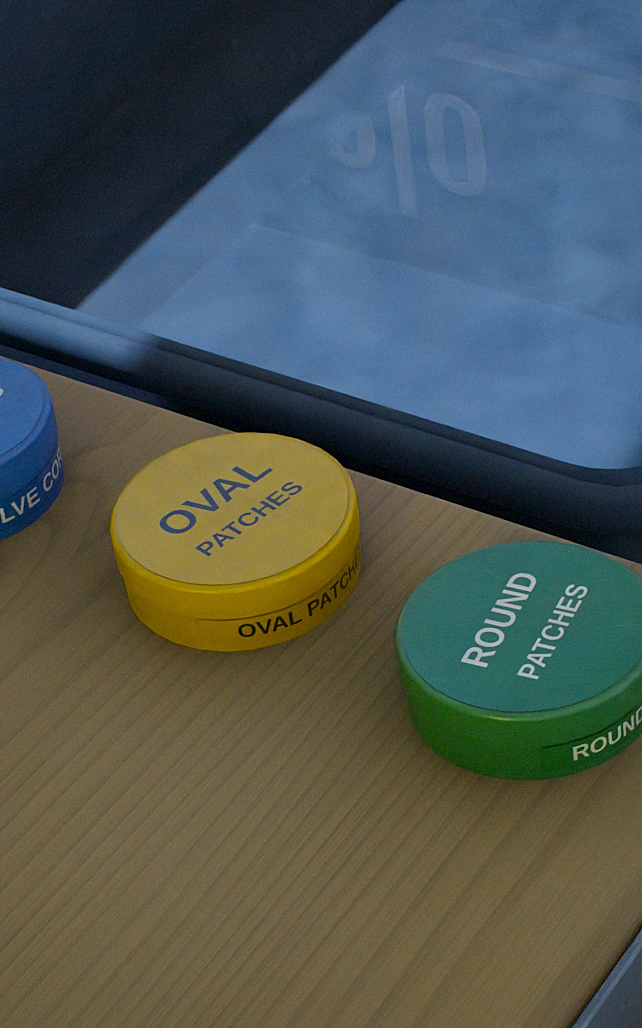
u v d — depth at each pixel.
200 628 0.676
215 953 0.604
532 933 0.598
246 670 0.674
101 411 0.763
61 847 0.635
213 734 0.658
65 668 0.682
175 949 0.606
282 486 0.693
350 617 0.685
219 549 0.677
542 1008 0.581
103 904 0.619
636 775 0.631
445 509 0.713
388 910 0.608
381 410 0.911
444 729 0.635
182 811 0.639
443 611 0.650
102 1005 0.596
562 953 0.592
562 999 0.582
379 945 0.600
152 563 0.676
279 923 0.609
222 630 0.675
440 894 0.610
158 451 0.746
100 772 0.652
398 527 0.710
